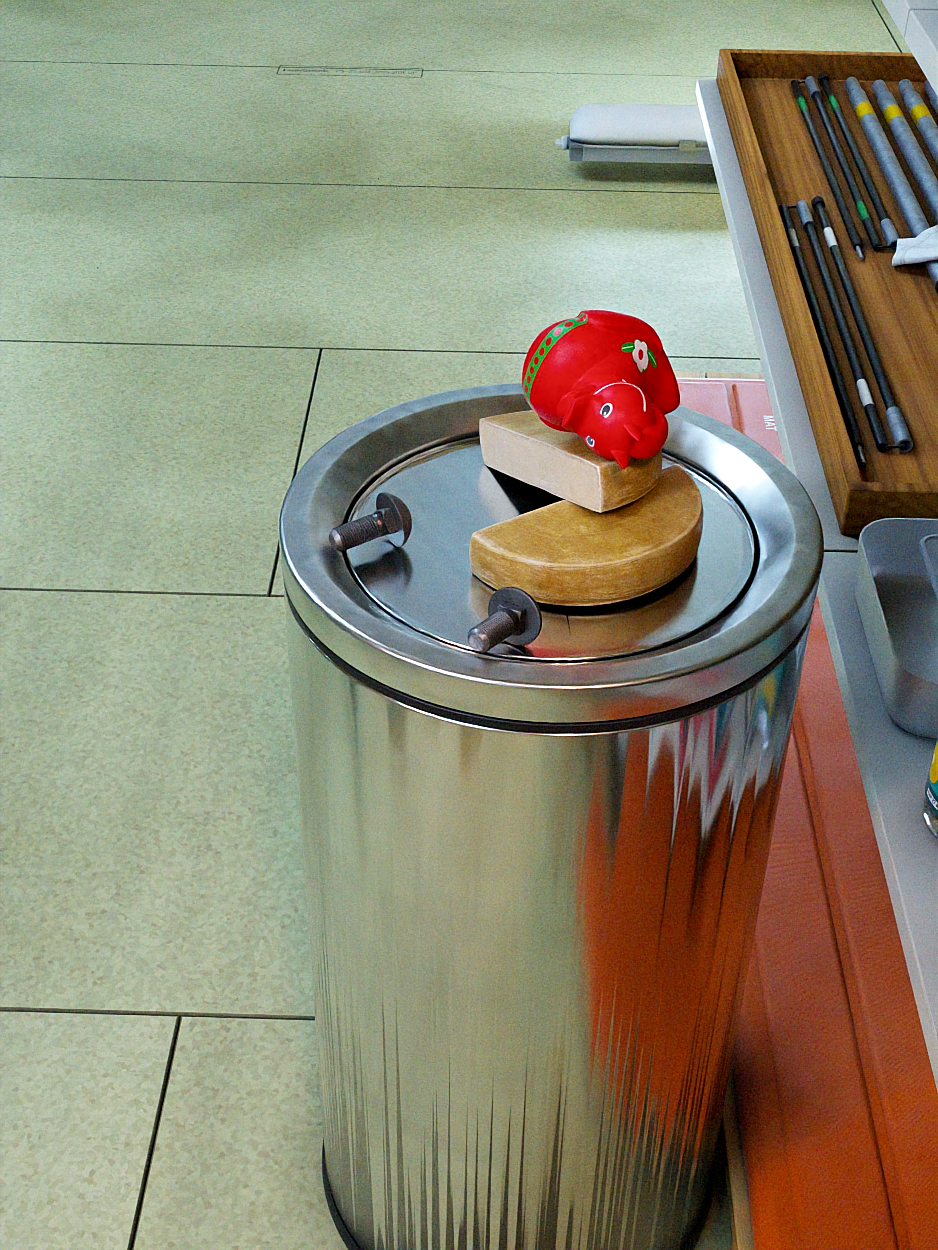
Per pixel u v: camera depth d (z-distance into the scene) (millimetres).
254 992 1387
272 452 2087
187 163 2856
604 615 843
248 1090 1307
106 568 1879
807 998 1278
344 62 3292
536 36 3440
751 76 1920
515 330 2366
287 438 2116
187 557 1899
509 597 811
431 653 791
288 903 1468
